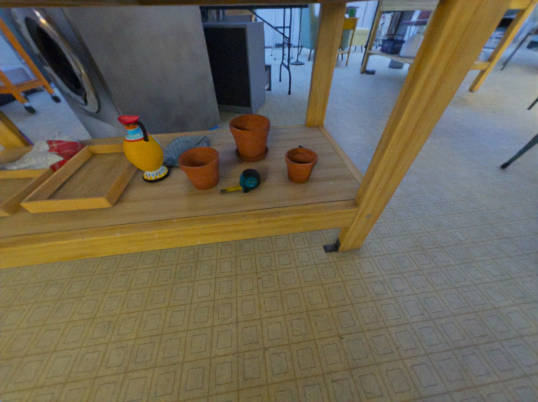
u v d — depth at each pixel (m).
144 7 0.866
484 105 1.811
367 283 0.650
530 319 0.569
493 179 1.033
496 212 0.867
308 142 0.838
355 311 0.590
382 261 0.706
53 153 0.731
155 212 0.556
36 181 0.620
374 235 0.787
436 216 0.855
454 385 0.472
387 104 1.863
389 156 0.439
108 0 0.448
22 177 0.671
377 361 0.506
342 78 2.588
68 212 0.560
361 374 0.488
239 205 0.571
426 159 1.178
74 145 0.774
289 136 0.881
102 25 0.773
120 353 0.524
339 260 0.711
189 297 0.625
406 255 0.722
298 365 0.502
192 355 0.519
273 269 0.689
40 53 0.947
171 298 0.624
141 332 0.558
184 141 0.817
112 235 0.502
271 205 0.570
